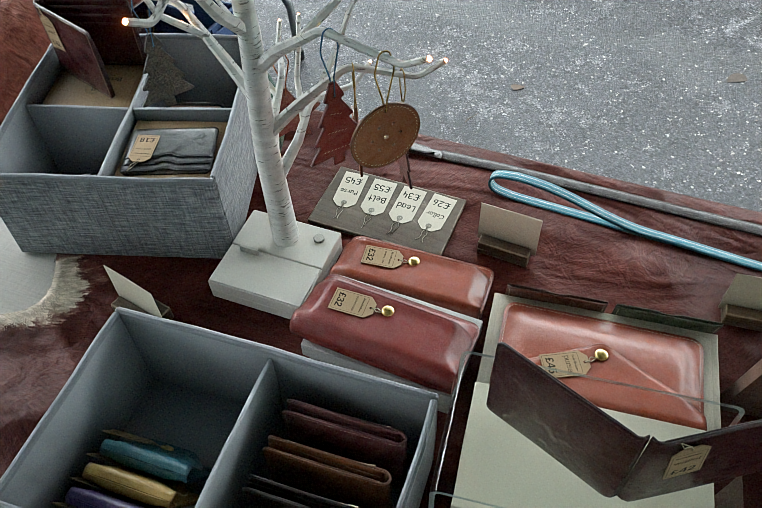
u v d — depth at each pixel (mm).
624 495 500
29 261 860
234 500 620
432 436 617
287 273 794
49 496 614
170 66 738
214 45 660
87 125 872
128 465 611
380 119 570
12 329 794
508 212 800
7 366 764
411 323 687
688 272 820
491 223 825
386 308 695
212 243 828
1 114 1249
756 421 442
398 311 696
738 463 486
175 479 602
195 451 693
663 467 462
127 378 693
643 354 678
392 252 798
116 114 855
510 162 935
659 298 798
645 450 450
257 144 706
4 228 894
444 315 721
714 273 818
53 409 593
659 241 848
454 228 869
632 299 798
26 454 570
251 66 632
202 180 750
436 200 893
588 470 499
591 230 863
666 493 507
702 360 682
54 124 876
